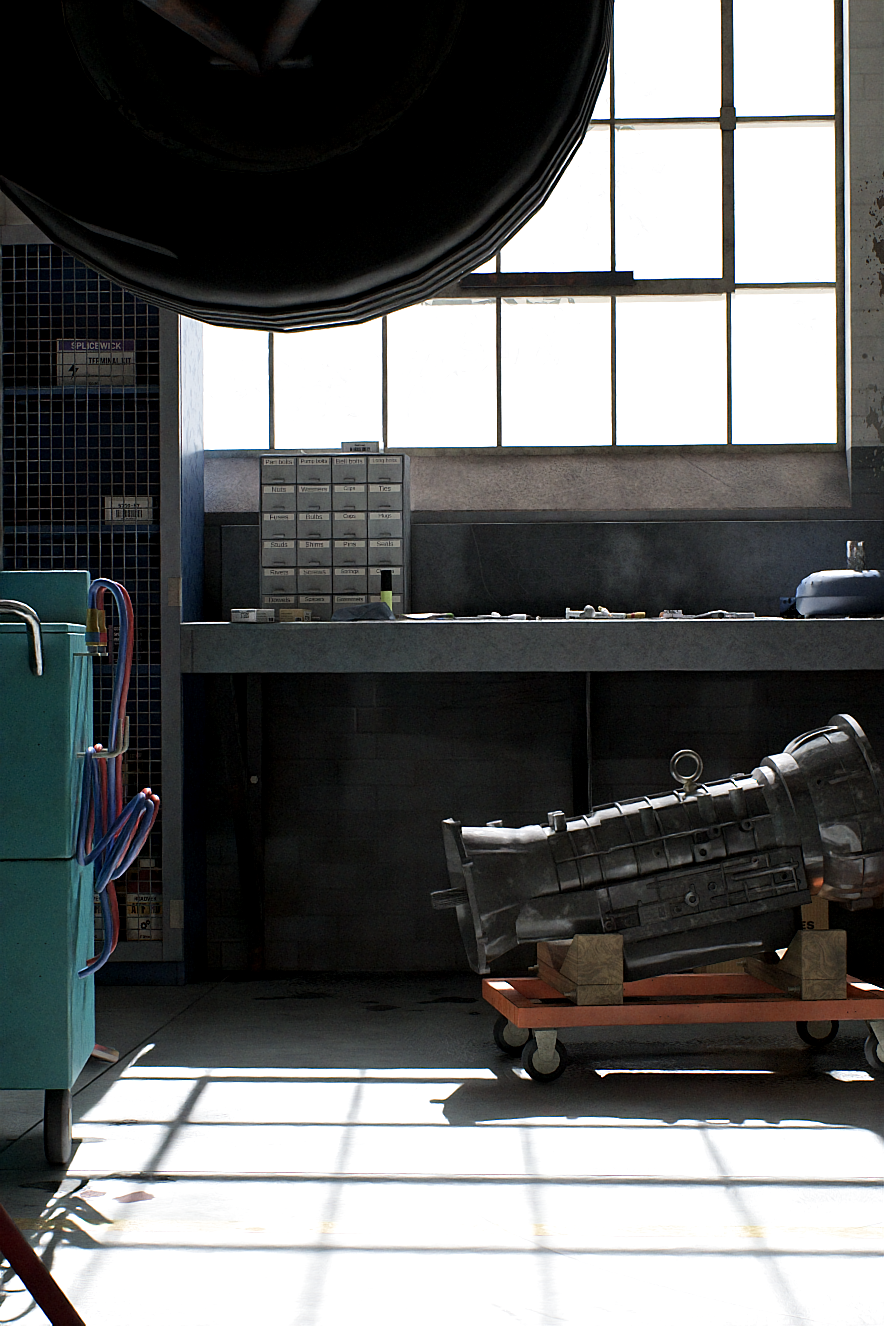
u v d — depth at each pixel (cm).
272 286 299.1
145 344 700.0
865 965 689.0
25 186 301.2
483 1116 477.4
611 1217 391.3
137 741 666.0
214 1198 406.4
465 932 539.8
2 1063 427.8
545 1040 513.7
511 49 296.5
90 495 701.2
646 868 525.4
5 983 427.8
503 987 539.8
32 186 300.9
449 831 534.7
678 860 526.2
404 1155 440.6
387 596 657.7
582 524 692.1
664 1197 405.5
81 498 701.3
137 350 700.1
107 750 456.0
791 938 528.5
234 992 654.5
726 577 689.5
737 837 527.8
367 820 698.0
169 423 664.5
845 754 529.3
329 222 298.0
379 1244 374.2
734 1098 495.1
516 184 298.6
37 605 461.6
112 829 442.0
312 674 698.9
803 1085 509.5
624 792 693.3
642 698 692.8
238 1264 362.3
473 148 296.8
